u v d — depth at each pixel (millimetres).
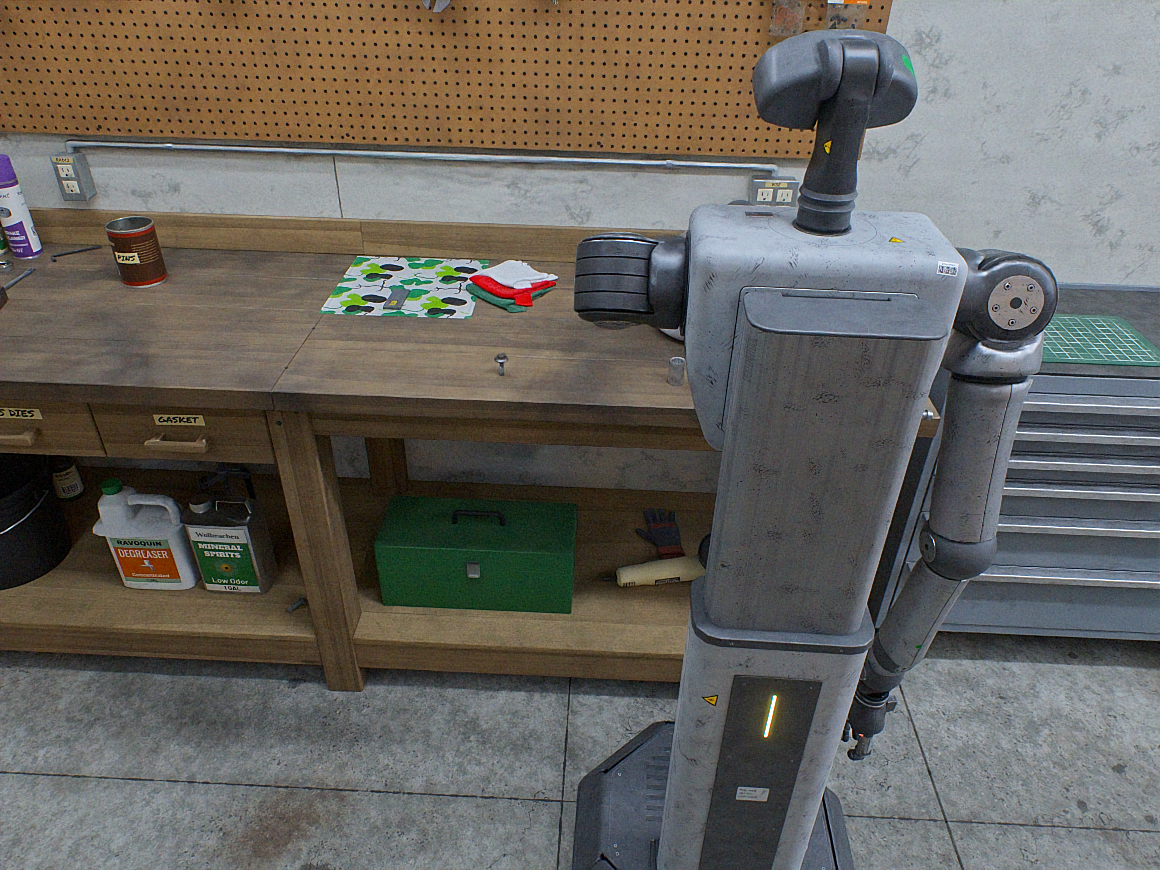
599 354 1711
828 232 959
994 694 2156
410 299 1910
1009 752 2012
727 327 960
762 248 922
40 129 1978
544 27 1810
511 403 1556
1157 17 1772
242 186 2060
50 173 2062
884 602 2073
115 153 2028
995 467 1074
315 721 2043
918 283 917
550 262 2114
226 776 1914
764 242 934
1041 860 1790
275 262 2076
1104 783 1948
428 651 2026
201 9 1819
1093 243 2050
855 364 846
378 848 1781
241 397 1574
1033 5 1769
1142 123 1891
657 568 2145
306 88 1901
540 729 2038
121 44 1865
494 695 2120
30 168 2057
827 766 1197
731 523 979
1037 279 979
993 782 1944
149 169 2046
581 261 1029
